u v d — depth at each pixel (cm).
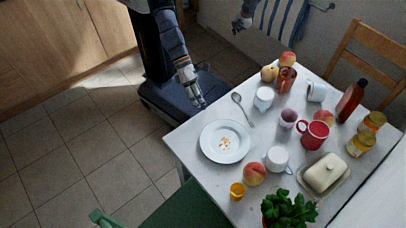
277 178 93.2
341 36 152.3
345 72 163.1
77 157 180.7
